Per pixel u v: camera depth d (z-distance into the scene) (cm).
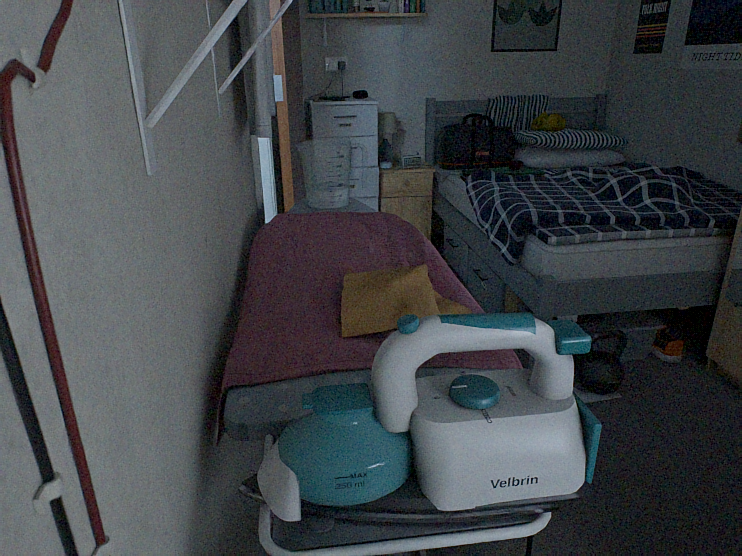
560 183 278.6
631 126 356.3
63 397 18.2
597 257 210.0
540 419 43.0
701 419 195.5
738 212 220.0
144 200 41.0
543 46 365.9
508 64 368.0
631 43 350.7
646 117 340.6
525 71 371.2
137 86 39.6
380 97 365.0
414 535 42.6
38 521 16.5
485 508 43.1
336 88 359.3
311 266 92.6
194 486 51.5
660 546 145.3
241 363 62.3
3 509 14.7
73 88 21.3
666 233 213.4
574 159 346.5
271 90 132.2
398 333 42.6
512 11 355.2
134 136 39.5
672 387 214.6
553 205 231.6
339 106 320.1
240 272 100.7
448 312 72.5
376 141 330.4
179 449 46.7
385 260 94.8
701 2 289.1
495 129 349.2
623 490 164.2
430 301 69.3
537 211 223.8
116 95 36.0
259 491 45.6
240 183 110.9
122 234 35.4
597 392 209.8
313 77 354.9
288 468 43.2
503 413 43.4
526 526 42.8
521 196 250.0
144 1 44.7
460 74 366.3
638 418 196.6
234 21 120.5
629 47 353.0
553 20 360.6
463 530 43.0
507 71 369.7
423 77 363.9
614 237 211.8
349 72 356.7
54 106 19.5
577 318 226.1
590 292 211.3
